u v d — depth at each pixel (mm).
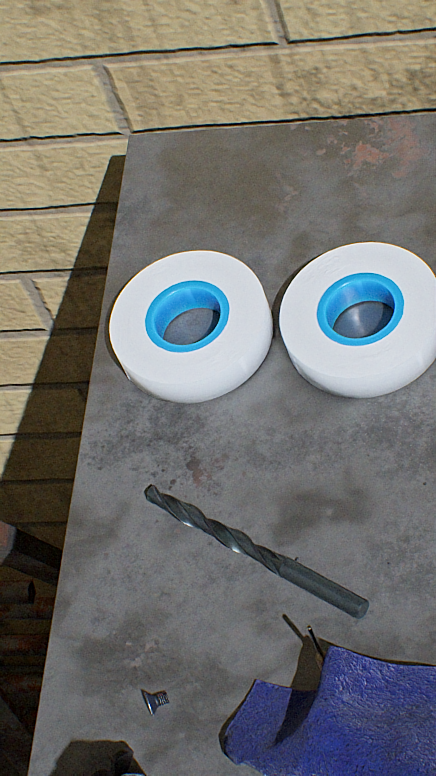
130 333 1084
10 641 1645
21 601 1481
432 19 1141
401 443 1035
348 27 1153
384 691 937
